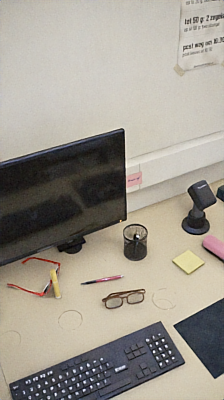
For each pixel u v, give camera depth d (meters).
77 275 1.287
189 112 1.381
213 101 1.406
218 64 1.319
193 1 1.136
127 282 1.261
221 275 1.275
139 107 1.267
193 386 0.996
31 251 1.121
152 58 1.185
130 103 1.242
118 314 1.169
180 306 1.186
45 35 0.996
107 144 1.032
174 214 1.509
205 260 1.326
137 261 1.329
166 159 1.389
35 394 0.966
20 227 1.051
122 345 1.069
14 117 1.084
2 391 0.994
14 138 1.120
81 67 1.094
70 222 1.128
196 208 1.385
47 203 1.049
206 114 1.426
